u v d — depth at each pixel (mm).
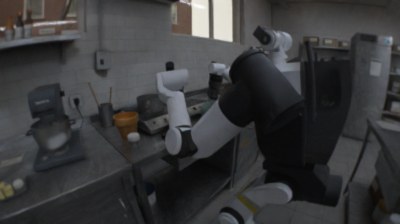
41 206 362
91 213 571
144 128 943
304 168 442
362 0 1959
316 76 341
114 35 1098
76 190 471
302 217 1173
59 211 456
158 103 1078
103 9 976
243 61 309
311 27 3044
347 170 1653
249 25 2706
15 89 637
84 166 600
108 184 633
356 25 2350
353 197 1029
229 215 678
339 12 2514
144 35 1295
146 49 1342
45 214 407
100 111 974
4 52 536
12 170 462
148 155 719
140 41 1281
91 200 571
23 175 457
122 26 1128
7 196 319
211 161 1780
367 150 1981
